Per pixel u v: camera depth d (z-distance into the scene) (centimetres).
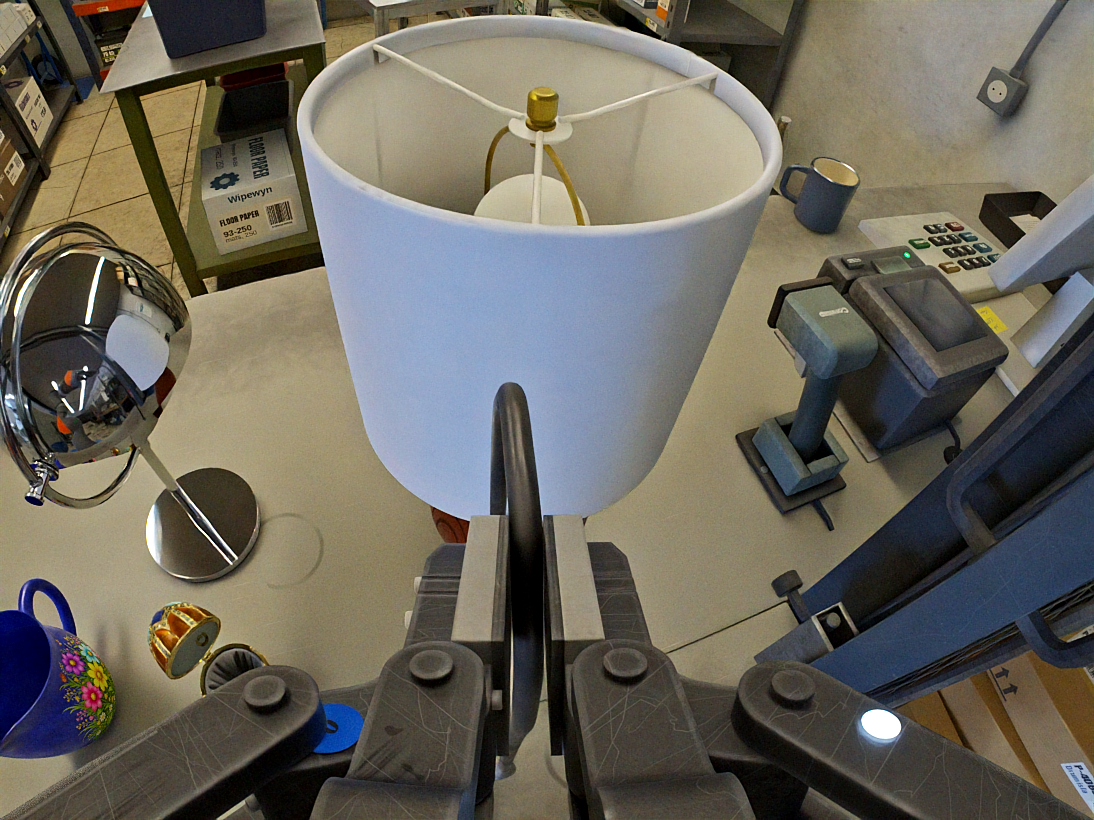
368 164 31.1
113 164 250.7
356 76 26.7
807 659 35.4
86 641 44.2
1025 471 28.2
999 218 95.1
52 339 26.5
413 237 18.8
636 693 6.3
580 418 25.8
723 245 21.0
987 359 56.3
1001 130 113.8
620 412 26.5
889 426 61.4
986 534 27.4
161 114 281.7
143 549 50.3
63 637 36.4
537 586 10.3
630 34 29.1
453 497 32.1
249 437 58.9
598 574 9.5
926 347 55.7
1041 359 73.3
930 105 129.9
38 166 238.5
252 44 131.9
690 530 57.3
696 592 53.6
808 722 5.7
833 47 152.8
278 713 5.8
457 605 8.0
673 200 34.6
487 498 31.2
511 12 253.8
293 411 61.3
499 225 17.7
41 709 31.3
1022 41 102.0
